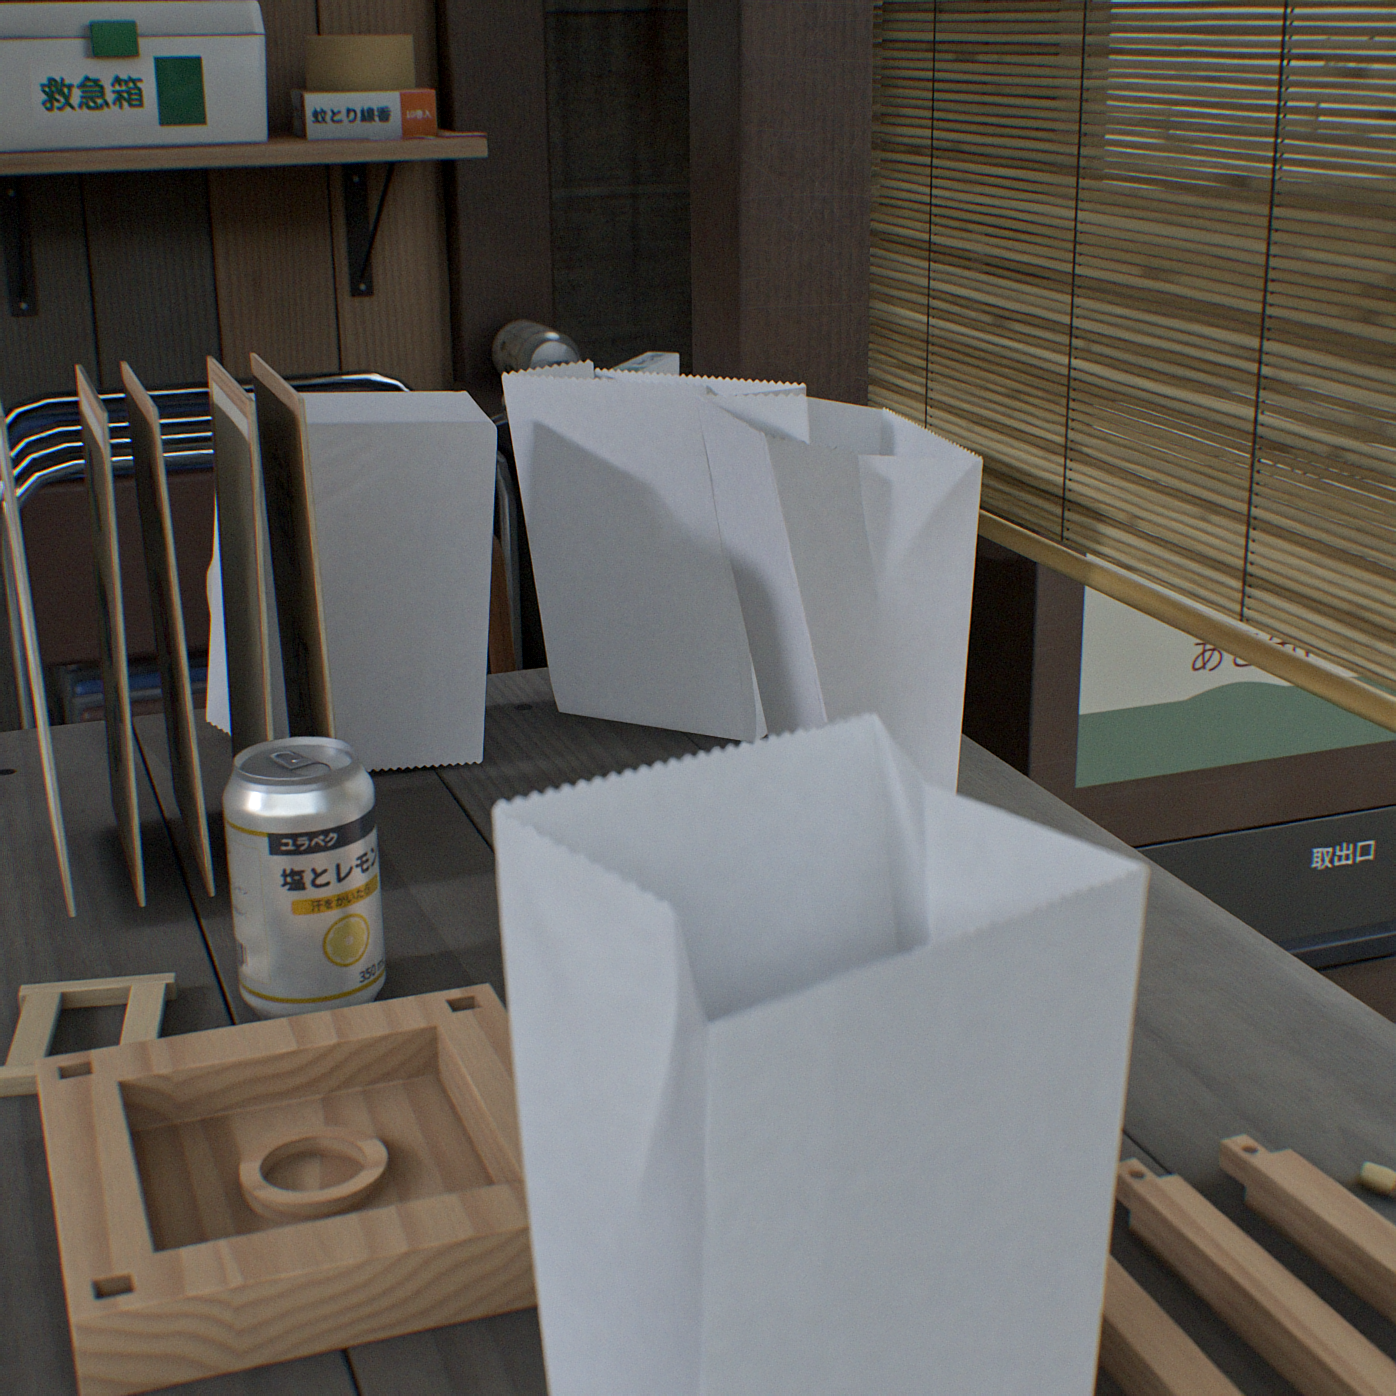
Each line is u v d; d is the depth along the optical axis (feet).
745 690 4.210
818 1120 1.685
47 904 3.538
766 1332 1.723
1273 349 3.114
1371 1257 2.392
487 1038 2.820
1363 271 2.916
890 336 4.353
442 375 7.377
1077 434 3.682
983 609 6.461
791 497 3.490
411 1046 2.860
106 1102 2.668
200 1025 3.109
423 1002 2.925
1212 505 3.314
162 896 3.564
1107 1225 1.990
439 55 7.053
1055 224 3.667
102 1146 2.564
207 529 5.877
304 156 6.234
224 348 7.090
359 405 3.904
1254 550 3.221
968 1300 1.886
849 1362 1.804
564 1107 1.861
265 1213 2.554
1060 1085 1.874
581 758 4.192
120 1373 2.265
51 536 5.734
